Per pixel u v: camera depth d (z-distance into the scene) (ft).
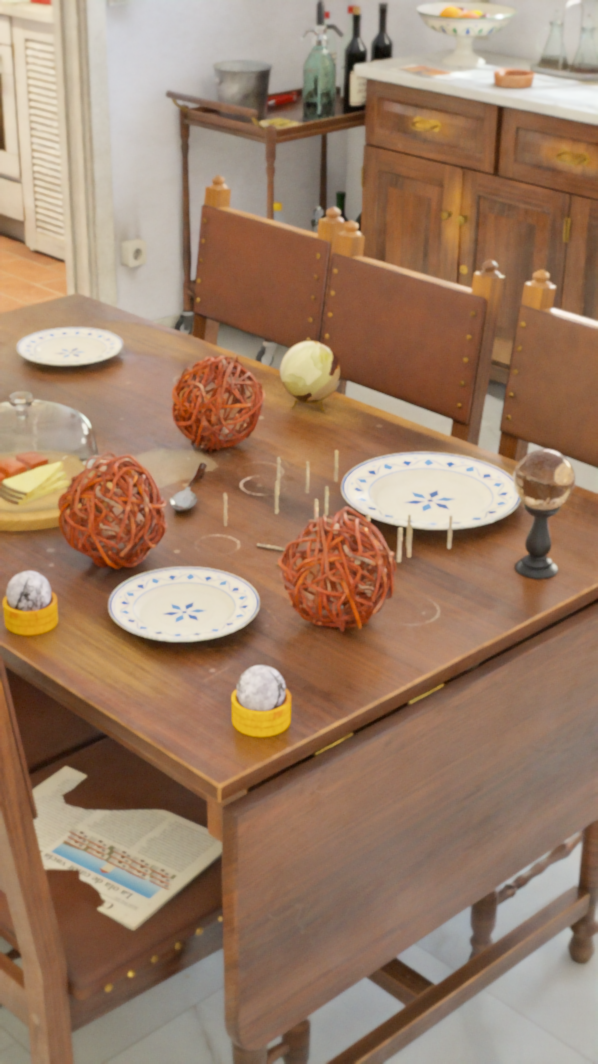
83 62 15.095
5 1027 7.919
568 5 14.600
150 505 6.790
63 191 15.918
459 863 6.702
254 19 16.342
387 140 15.336
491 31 15.022
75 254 16.158
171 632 6.389
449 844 6.592
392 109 15.179
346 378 9.465
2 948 8.436
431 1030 7.932
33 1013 6.063
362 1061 7.095
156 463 7.982
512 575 6.953
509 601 6.744
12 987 6.185
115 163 15.725
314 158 17.611
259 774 5.673
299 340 9.875
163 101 15.881
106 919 6.319
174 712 5.953
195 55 15.966
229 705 6.000
